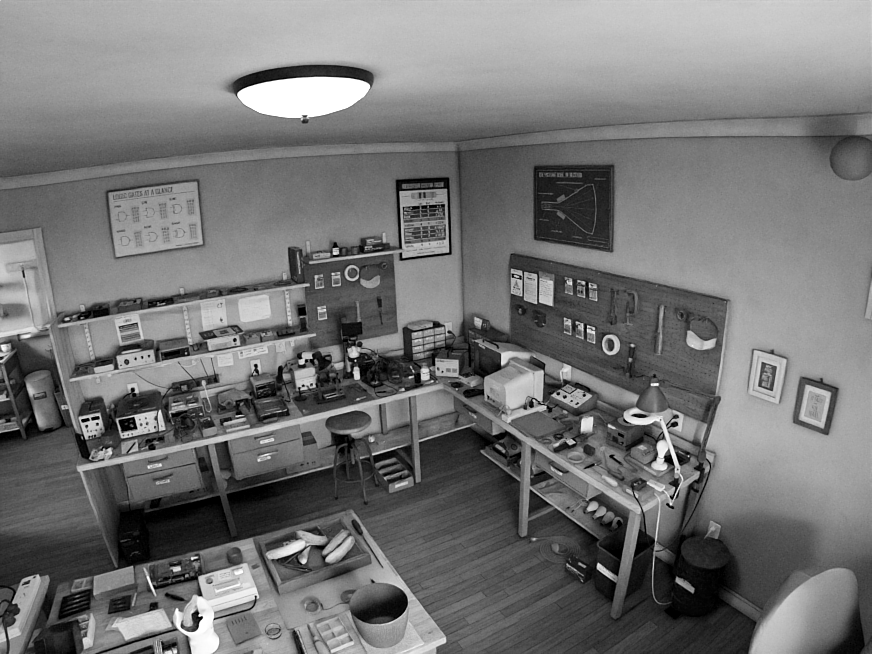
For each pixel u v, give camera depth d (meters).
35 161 1.964
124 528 2.765
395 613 1.570
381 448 3.905
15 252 4.179
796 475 1.944
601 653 2.120
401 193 3.807
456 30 0.821
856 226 1.599
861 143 1.321
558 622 2.348
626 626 2.265
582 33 0.829
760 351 2.036
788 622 1.283
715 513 2.364
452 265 4.176
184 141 2.206
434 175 3.917
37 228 2.601
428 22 0.767
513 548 2.953
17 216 2.536
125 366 2.807
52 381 4.443
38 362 4.492
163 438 2.779
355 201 3.653
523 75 1.248
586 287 2.971
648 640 2.156
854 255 1.624
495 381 3.081
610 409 2.950
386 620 1.565
